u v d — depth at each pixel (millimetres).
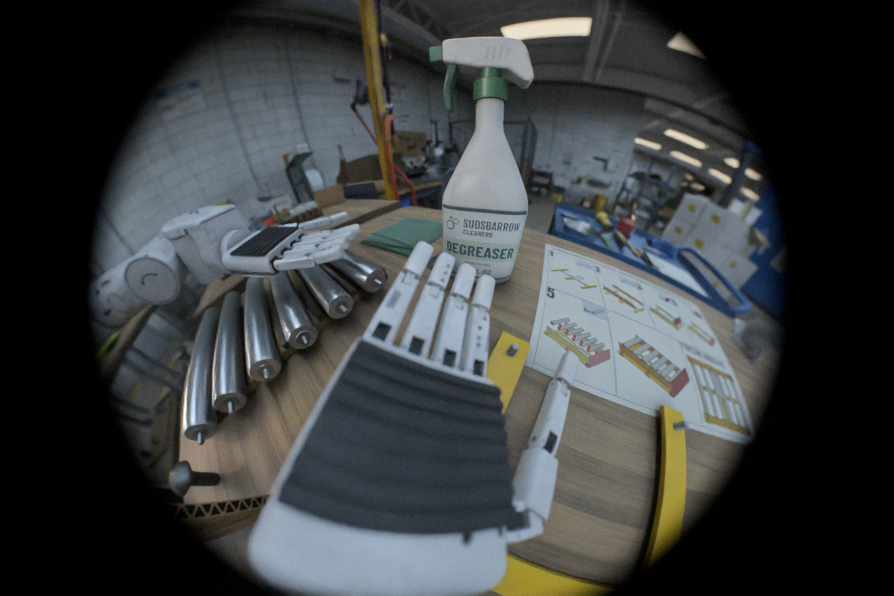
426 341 83
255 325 124
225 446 54
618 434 67
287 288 173
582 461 63
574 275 226
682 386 66
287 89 1010
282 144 1434
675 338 107
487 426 51
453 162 4203
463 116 4205
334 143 2056
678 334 109
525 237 334
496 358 131
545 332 156
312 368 135
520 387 119
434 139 3819
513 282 222
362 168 1050
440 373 62
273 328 159
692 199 749
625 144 2424
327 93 1455
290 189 1867
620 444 61
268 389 110
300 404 106
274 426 85
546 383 117
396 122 2722
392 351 64
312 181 1493
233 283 242
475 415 52
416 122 3093
